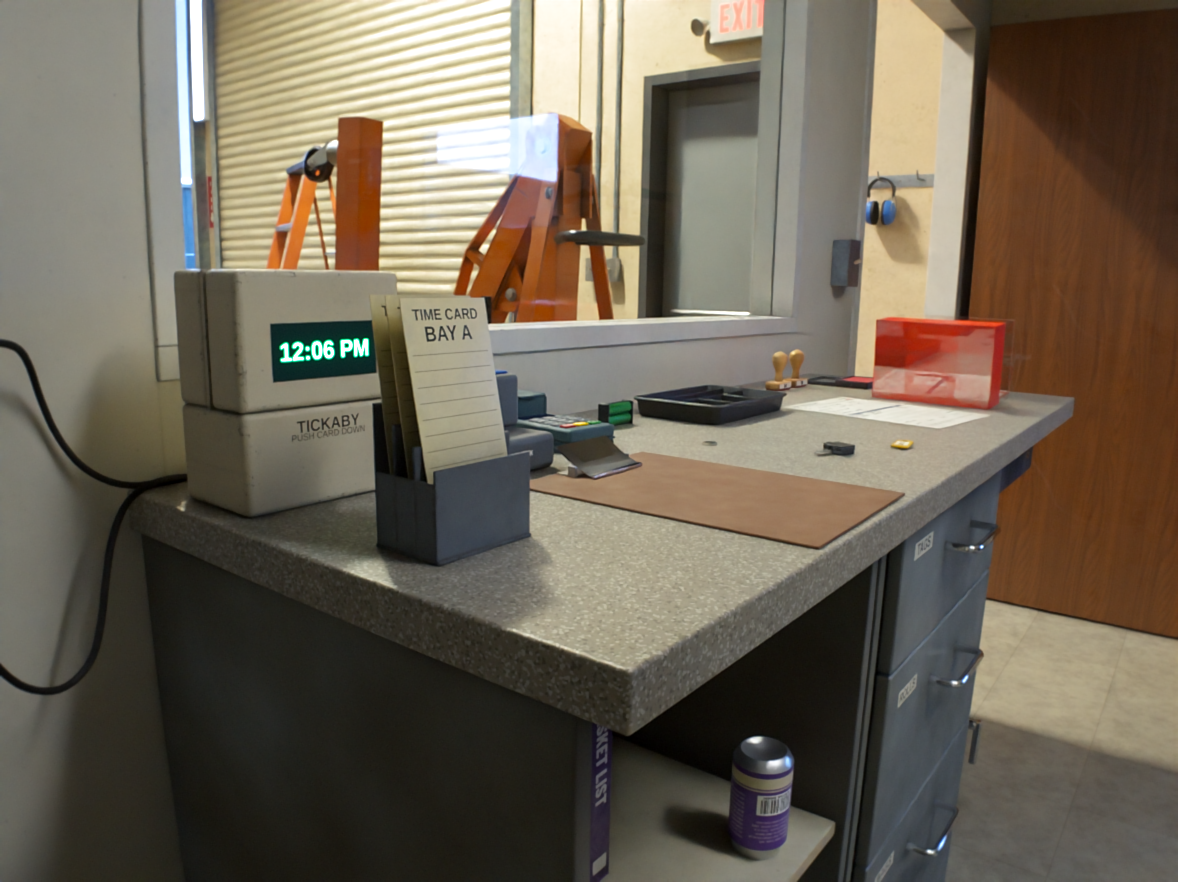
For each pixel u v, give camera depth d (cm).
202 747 80.5
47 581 76.5
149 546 80.5
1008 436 121.4
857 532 71.6
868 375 359.2
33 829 77.6
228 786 78.4
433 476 59.5
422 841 60.4
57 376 75.0
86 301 76.1
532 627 50.4
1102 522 290.6
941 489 91.5
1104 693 243.1
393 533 63.2
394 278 79.7
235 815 78.6
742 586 58.1
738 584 58.4
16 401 72.4
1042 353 294.7
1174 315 267.9
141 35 75.9
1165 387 272.7
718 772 106.4
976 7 290.6
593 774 82.6
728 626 53.5
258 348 69.4
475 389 65.4
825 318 214.7
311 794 69.0
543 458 92.5
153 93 77.5
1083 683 249.7
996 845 174.4
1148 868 165.1
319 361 74.3
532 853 53.3
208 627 75.5
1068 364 290.0
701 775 106.6
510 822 54.1
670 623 51.4
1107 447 286.3
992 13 307.4
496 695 53.0
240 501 71.3
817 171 199.4
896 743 101.3
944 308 312.3
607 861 87.2
